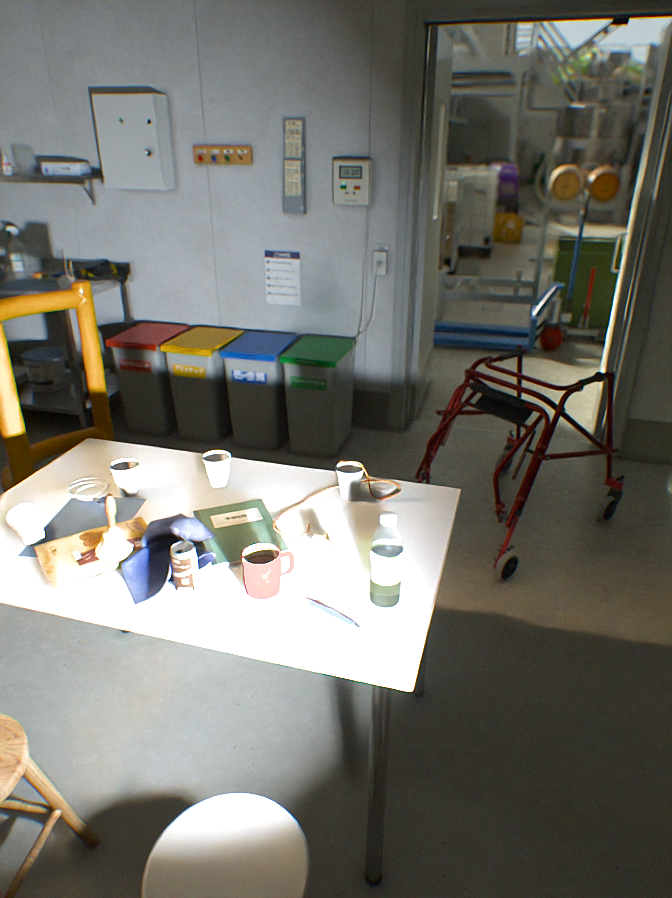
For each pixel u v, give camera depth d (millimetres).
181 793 1831
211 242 3878
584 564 2810
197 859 1201
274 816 1274
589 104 14440
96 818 1763
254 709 2098
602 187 13532
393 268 3648
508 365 5217
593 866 1652
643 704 2122
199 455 2063
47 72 3712
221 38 3384
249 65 3403
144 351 3732
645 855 1678
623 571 2766
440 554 1583
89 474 1946
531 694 2158
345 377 3665
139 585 1465
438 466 3632
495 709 2101
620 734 2016
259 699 2135
